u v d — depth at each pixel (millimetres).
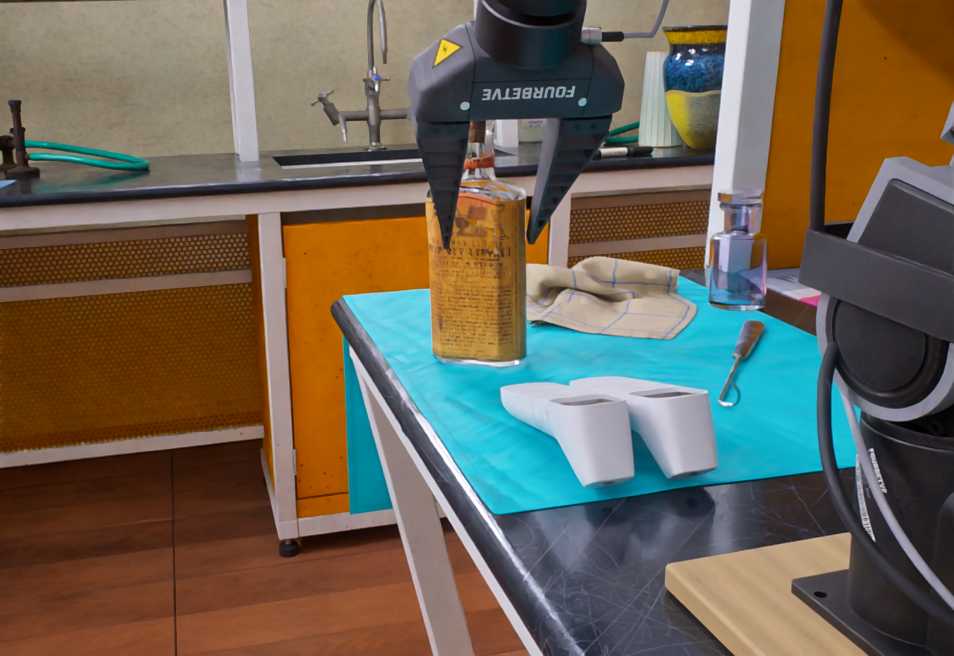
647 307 943
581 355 827
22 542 2364
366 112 2427
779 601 441
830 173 1109
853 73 1088
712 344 846
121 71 2615
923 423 385
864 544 367
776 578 460
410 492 1069
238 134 2263
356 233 2036
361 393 1080
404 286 2102
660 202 2515
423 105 650
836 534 526
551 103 663
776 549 485
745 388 741
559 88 654
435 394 747
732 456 623
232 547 2312
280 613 2040
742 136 1066
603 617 457
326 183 1966
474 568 2191
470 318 797
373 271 2074
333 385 2147
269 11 2667
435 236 792
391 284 2094
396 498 1067
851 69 1086
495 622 1987
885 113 1108
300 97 2736
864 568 412
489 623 1984
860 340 383
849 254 376
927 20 1094
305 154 2369
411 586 2126
